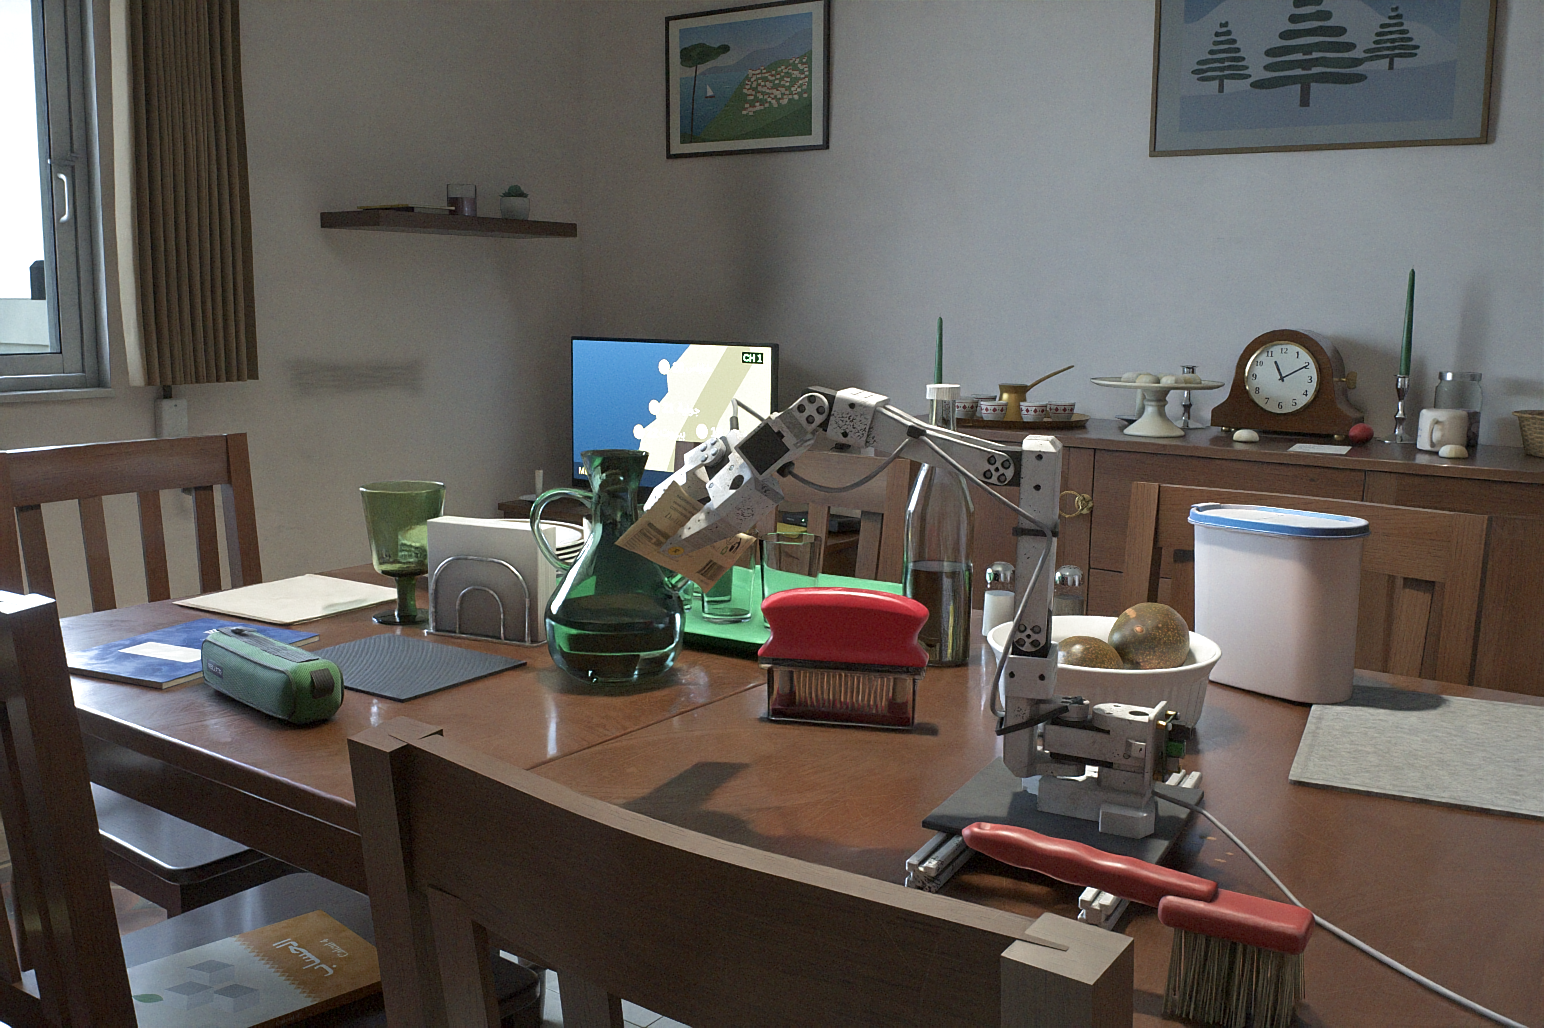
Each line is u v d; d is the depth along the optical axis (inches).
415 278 149.63
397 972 28.42
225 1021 50.56
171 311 123.07
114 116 118.14
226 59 124.97
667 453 152.97
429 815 26.84
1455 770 44.55
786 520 144.22
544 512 154.80
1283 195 121.17
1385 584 102.39
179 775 51.10
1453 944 32.65
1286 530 51.37
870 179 145.22
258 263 133.90
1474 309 113.36
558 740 47.08
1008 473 36.91
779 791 42.52
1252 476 107.23
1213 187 124.65
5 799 40.84
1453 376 109.88
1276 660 52.61
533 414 166.10
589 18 164.94
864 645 48.52
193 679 53.63
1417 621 60.72
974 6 136.07
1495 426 113.47
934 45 139.09
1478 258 112.73
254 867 68.81
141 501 81.13
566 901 24.00
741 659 57.98
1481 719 50.13
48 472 76.31
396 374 148.88
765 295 154.76
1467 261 113.23
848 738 47.75
